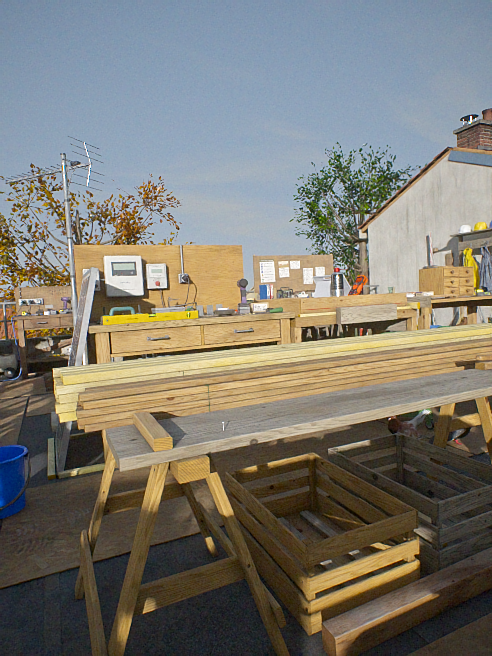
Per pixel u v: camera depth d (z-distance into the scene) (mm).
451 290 4302
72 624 1309
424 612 1237
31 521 1934
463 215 7539
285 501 1858
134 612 1007
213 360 1454
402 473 2092
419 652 1132
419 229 8443
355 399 1255
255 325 2870
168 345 2636
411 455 2042
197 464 926
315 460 1883
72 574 1552
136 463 888
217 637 1230
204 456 938
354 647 1137
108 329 2472
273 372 1400
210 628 1264
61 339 6708
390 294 3364
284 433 1028
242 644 1200
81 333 2469
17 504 2022
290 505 1869
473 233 7090
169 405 1250
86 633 1270
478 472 1720
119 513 1966
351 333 4148
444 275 4254
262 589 1075
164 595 1035
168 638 1235
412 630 1218
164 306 3429
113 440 995
